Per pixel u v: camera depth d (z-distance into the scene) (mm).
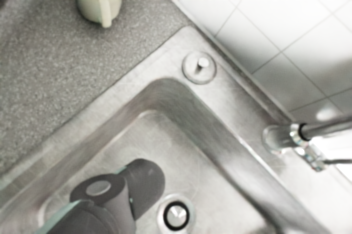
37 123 393
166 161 589
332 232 447
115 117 449
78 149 420
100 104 418
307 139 387
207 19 477
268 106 485
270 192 503
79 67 431
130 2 486
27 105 397
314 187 462
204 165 606
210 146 558
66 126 397
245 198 604
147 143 591
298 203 457
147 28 479
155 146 593
